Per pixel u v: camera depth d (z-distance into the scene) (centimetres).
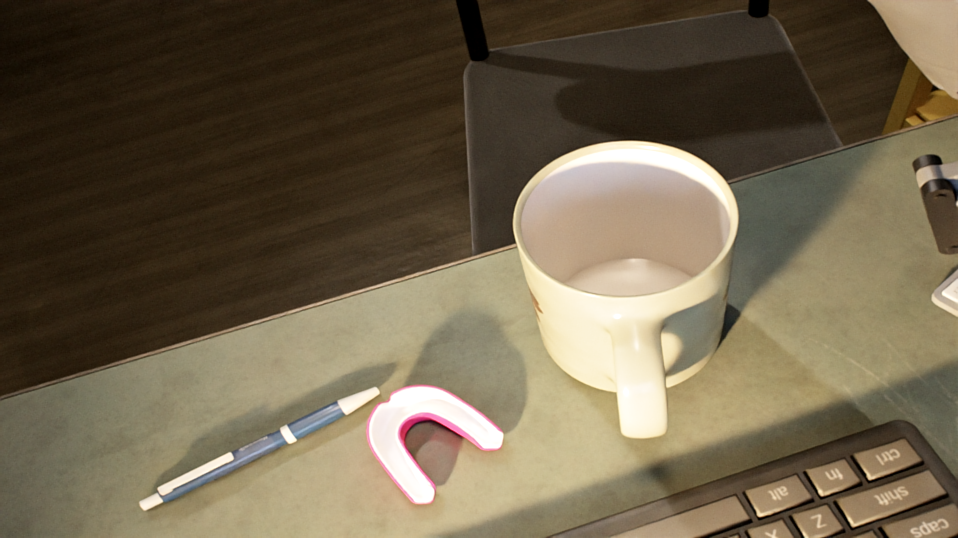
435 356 54.5
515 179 97.9
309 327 56.8
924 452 46.0
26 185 169.5
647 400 41.5
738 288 54.0
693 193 46.9
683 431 49.8
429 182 156.0
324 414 52.3
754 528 44.6
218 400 55.0
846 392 49.6
